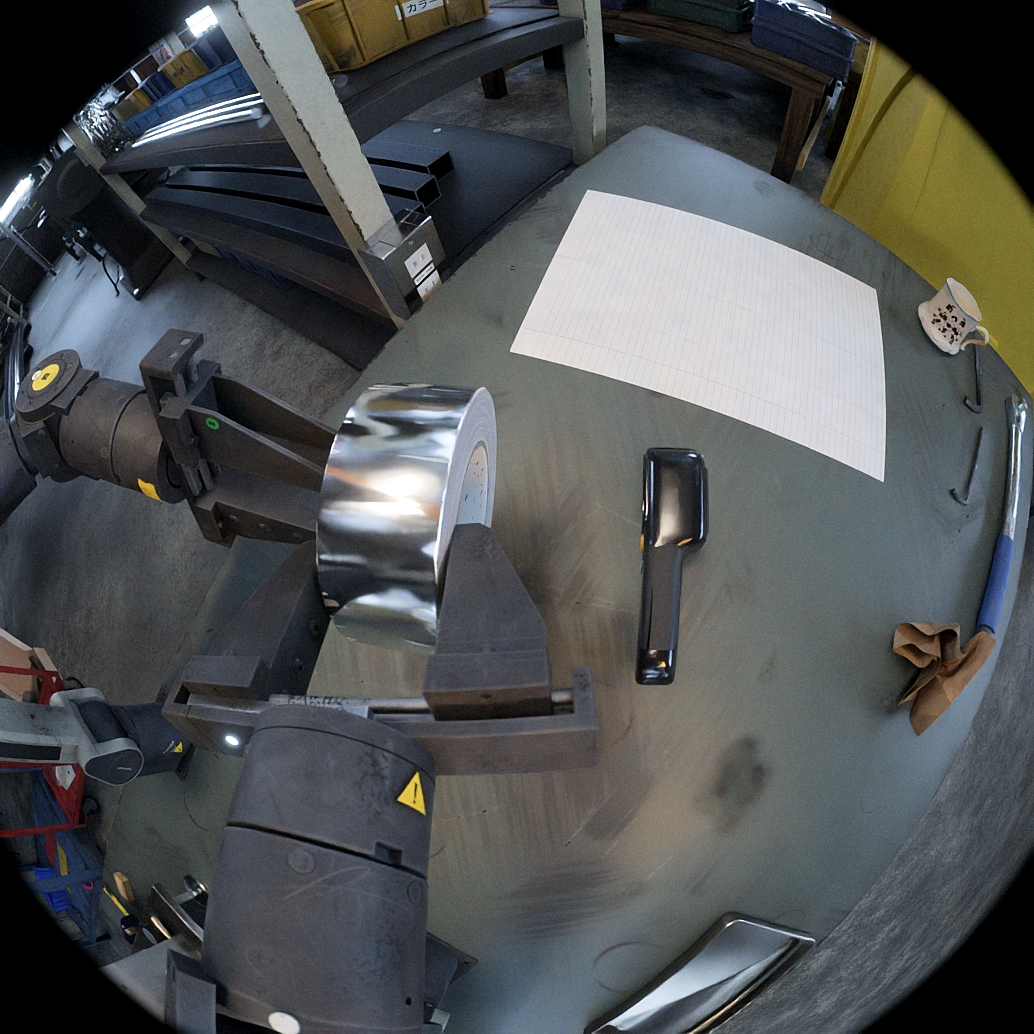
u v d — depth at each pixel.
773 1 0.471
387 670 0.408
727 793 0.347
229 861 0.071
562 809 0.363
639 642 0.337
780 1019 0.598
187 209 0.824
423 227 0.423
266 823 0.079
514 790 0.372
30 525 1.389
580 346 0.454
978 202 0.314
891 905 0.666
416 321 0.487
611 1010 0.289
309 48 0.183
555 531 0.417
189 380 0.164
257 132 0.310
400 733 0.113
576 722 0.114
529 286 0.479
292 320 1.119
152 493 0.188
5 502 0.140
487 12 0.339
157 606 1.151
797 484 0.398
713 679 0.372
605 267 0.474
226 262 1.259
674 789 0.355
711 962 0.293
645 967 0.306
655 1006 0.284
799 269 0.449
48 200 0.589
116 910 0.356
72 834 0.830
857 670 0.352
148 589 1.170
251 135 0.311
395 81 0.298
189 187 0.846
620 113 1.409
